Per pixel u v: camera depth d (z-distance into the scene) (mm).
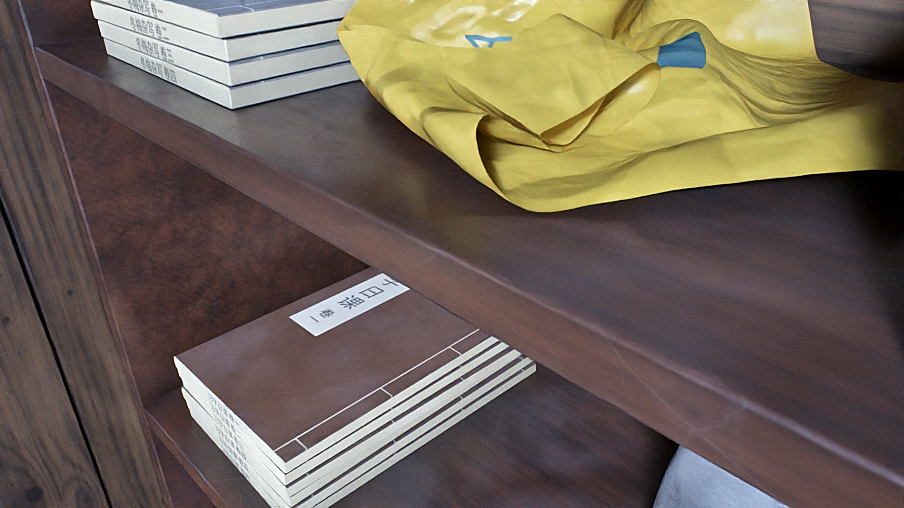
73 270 736
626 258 201
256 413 506
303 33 344
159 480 671
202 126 312
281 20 331
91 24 485
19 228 686
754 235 212
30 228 693
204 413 559
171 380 628
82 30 482
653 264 198
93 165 518
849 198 234
